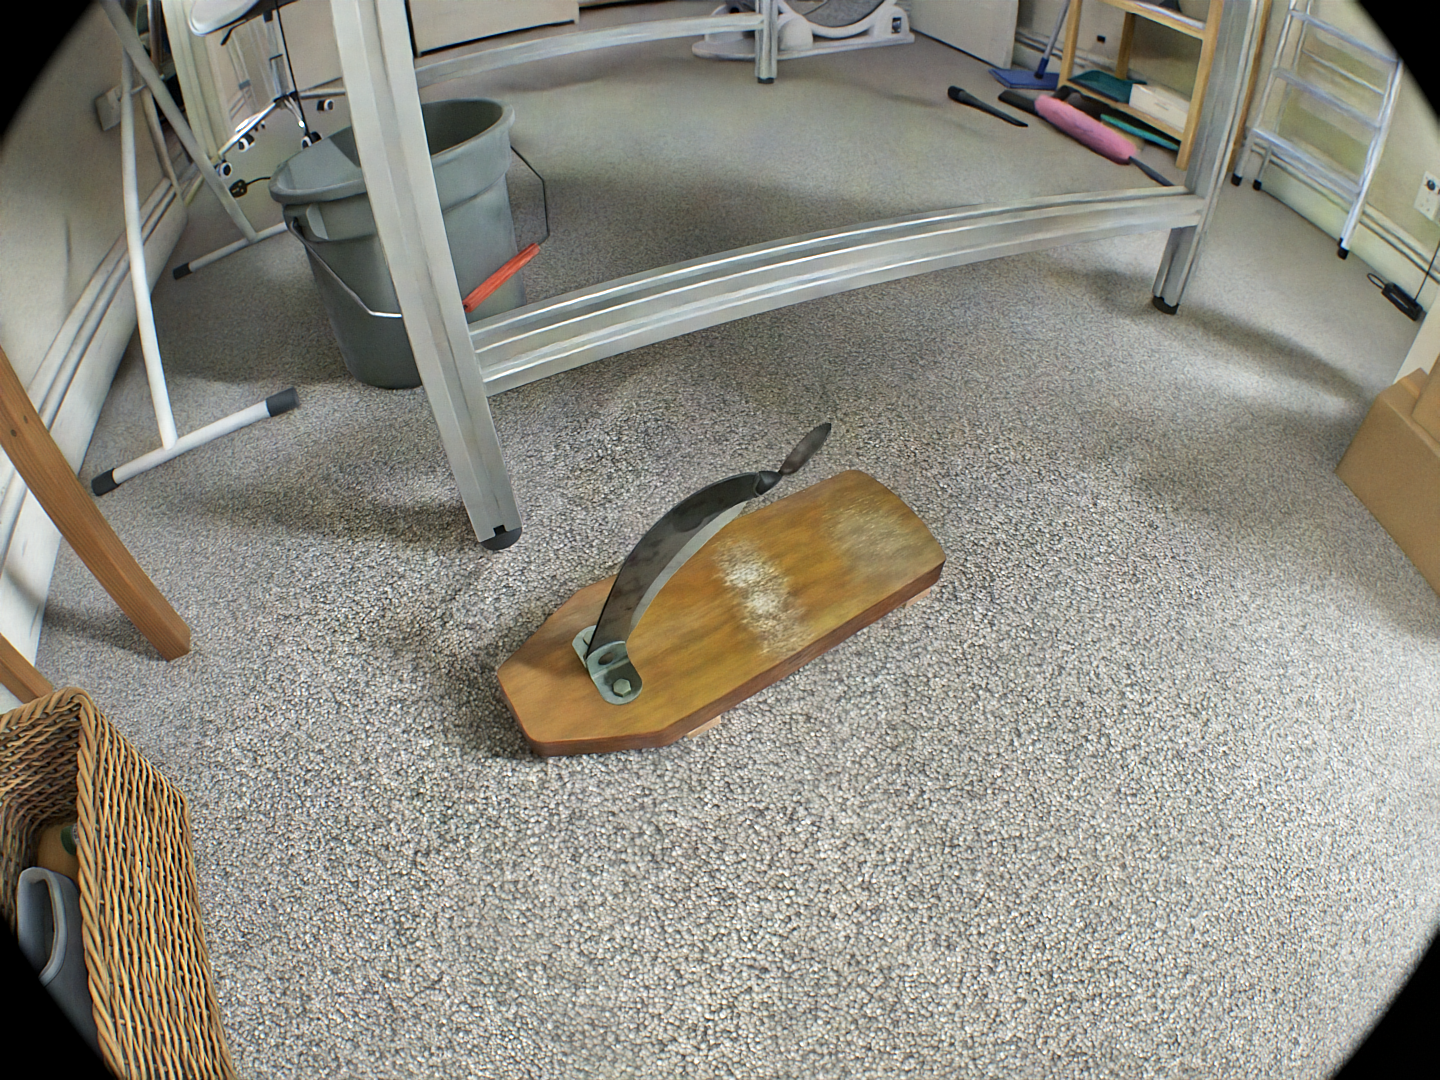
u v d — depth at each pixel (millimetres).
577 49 1531
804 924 464
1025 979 421
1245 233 1323
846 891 480
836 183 1290
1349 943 376
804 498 676
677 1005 424
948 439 797
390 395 868
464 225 759
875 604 597
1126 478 757
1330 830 454
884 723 572
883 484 750
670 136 1491
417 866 485
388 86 372
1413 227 1157
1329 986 355
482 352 541
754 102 1688
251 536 710
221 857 467
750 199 1230
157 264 1230
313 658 608
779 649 569
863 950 449
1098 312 1000
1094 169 1476
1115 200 799
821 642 582
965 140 1529
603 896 479
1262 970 385
